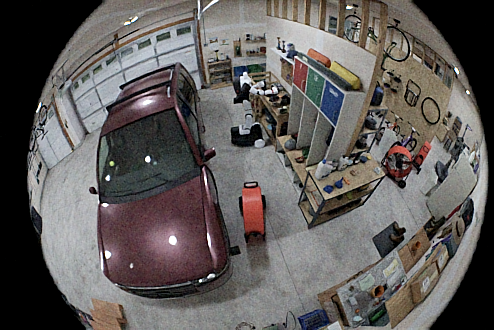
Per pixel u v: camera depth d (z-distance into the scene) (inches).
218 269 66.95
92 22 15.57
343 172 93.65
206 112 186.88
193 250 68.45
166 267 63.53
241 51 198.50
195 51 177.56
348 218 115.11
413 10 12.49
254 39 187.87
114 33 108.63
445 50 22.95
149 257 64.19
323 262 98.67
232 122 174.85
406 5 13.10
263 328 72.82
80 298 58.13
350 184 89.02
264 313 81.61
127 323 64.20
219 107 191.59
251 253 103.92
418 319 16.50
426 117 122.54
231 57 202.03
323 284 90.30
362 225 111.18
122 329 58.64
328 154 91.21
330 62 76.13
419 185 127.93
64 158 160.53
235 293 89.08
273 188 130.78
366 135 97.36
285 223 115.16
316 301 84.23
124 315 67.90
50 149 129.83
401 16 34.03
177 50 167.88
